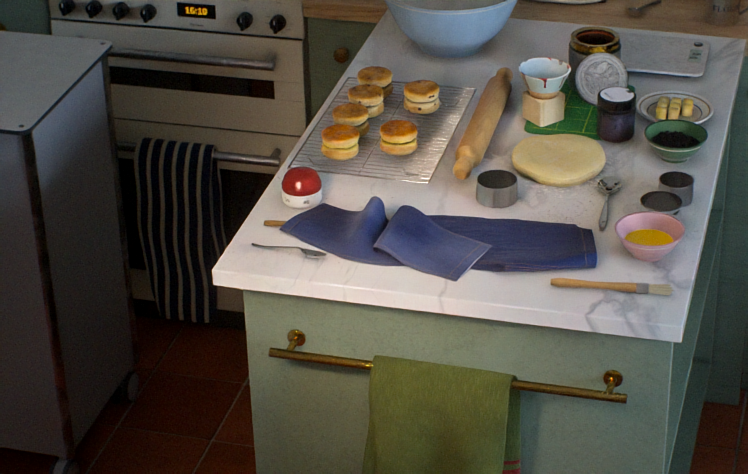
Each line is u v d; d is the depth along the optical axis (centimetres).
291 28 389.1
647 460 293.3
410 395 289.2
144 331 440.2
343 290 283.0
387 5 352.9
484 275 284.4
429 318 290.5
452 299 278.6
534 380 291.2
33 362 370.5
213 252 420.7
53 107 350.2
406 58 356.3
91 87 370.6
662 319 272.2
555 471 299.2
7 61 368.2
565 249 289.1
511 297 278.5
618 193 306.7
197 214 409.0
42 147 351.0
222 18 392.2
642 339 282.1
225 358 429.3
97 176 379.1
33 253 356.3
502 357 290.6
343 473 311.3
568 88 342.4
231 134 405.7
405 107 331.5
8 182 349.3
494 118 324.4
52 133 354.8
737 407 407.4
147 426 406.0
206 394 416.5
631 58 350.0
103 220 385.0
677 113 327.8
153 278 421.2
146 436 402.7
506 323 287.2
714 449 394.0
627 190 307.5
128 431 404.4
